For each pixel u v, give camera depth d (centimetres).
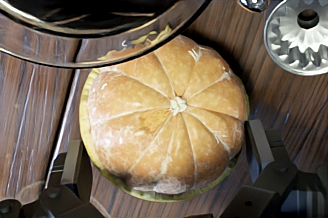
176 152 23.9
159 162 24.1
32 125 32.7
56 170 25.6
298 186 22.2
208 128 24.3
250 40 27.7
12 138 33.4
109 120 24.4
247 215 19.6
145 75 24.2
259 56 28.0
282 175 22.1
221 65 25.2
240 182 31.8
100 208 34.8
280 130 29.8
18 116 32.6
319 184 21.7
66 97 31.7
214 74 24.7
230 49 28.1
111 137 24.3
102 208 34.7
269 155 23.5
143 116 24.0
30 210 23.3
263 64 28.2
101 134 24.7
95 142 25.3
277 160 23.0
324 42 24.3
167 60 24.5
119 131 24.0
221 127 24.4
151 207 33.9
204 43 28.2
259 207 19.8
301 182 22.4
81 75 30.5
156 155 24.0
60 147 33.1
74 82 30.9
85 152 26.7
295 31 24.3
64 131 32.5
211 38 28.0
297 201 22.2
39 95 31.6
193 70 24.6
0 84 31.7
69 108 31.7
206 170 24.7
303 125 29.4
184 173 24.2
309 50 24.2
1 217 22.3
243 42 27.8
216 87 24.6
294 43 24.6
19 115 32.5
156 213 34.1
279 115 29.3
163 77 24.1
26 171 34.4
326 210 22.0
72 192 23.1
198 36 28.1
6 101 32.2
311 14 26.5
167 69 24.3
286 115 29.3
